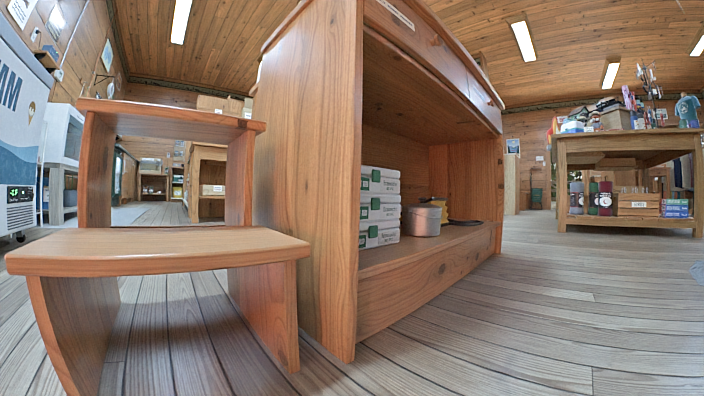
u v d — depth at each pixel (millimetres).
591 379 176
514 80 4281
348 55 350
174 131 423
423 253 495
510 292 575
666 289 283
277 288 317
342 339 339
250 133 450
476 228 822
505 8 2317
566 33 2332
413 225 672
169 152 4538
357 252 344
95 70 1926
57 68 940
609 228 1459
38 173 954
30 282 90
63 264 118
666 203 817
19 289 209
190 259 212
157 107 316
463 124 907
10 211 342
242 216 448
